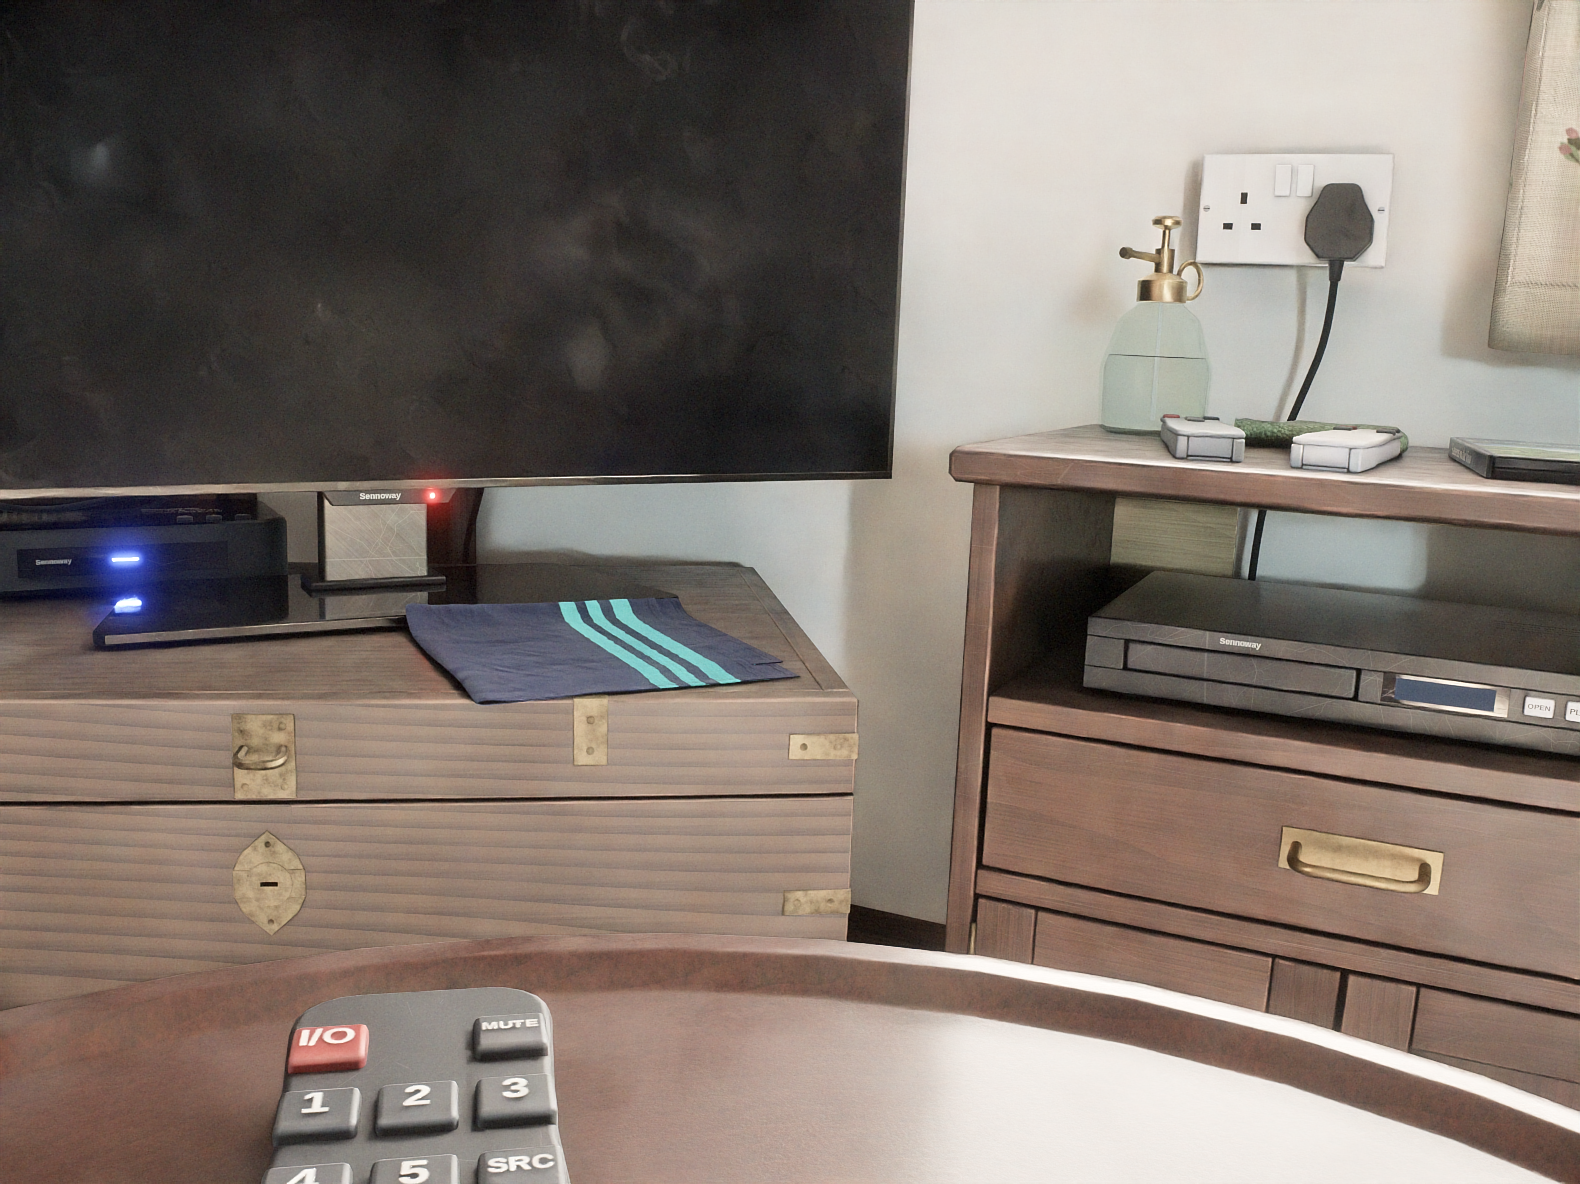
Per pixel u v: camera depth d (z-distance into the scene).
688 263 1.098
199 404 0.936
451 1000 0.224
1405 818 0.787
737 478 1.152
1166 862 0.852
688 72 1.069
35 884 0.776
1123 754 0.854
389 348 0.993
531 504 1.495
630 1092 0.232
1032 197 1.213
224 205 0.921
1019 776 0.886
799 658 0.941
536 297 1.041
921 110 1.245
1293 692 0.841
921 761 1.338
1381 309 1.103
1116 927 0.873
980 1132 0.224
